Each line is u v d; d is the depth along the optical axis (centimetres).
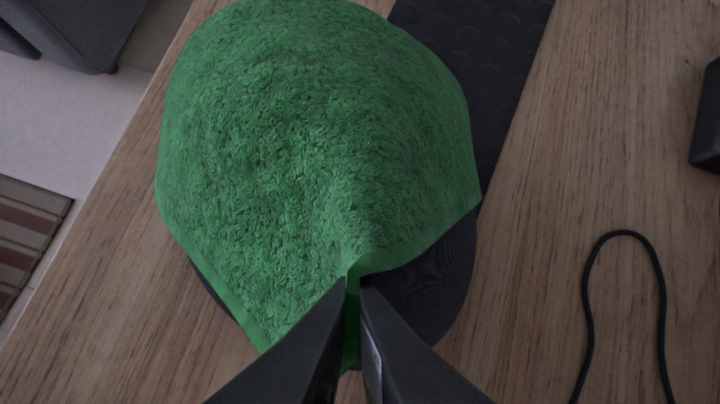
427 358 8.1
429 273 17.4
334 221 13.4
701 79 33.4
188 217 16.9
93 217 27.1
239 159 15.4
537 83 32.3
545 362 26.6
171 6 118.8
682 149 31.5
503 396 25.8
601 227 29.4
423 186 15.0
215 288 15.8
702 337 27.7
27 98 108.1
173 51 30.9
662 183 30.6
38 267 96.9
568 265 28.4
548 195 29.8
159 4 118.7
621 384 26.5
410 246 13.0
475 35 32.9
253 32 17.6
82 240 26.7
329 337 9.0
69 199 100.8
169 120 19.2
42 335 25.0
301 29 17.4
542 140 31.0
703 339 27.7
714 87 31.3
